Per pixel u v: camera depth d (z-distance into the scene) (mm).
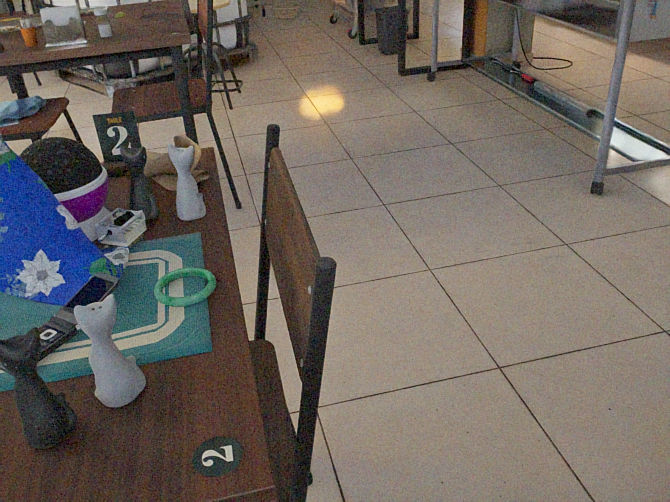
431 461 1458
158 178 1027
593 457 1439
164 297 741
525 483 1390
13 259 771
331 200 2652
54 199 766
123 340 693
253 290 2109
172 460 547
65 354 678
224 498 511
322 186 2776
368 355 1790
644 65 4035
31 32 2053
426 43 4895
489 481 1401
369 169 2902
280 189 894
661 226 2301
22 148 3432
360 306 1994
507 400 1607
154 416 594
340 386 1689
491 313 1921
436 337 1839
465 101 3645
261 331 1180
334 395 1661
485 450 1475
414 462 1458
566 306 1927
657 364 1686
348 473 1443
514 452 1465
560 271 2092
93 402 615
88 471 543
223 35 4473
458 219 2441
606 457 1437
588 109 3039
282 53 4908
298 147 3191
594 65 4104
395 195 2654
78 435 579
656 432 1489
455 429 1536
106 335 579
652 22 2258
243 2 4512
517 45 4024
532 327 1851
